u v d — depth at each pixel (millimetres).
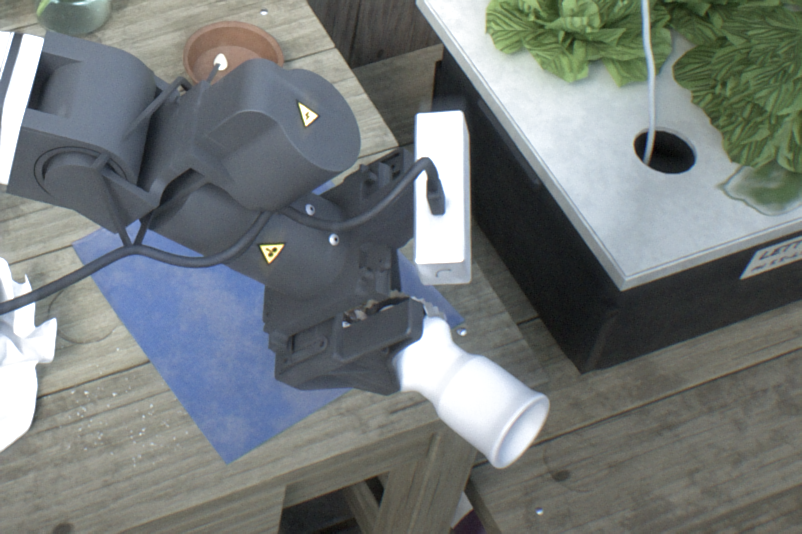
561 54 1526
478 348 1189
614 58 1490
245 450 1130
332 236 865
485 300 1218
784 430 1522
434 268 803
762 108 1436
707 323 1569
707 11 1554
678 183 1446
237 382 1167
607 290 1452
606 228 1411
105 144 798
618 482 1484
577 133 1486
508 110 1505
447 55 1625
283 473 1121
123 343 1191
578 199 1433
